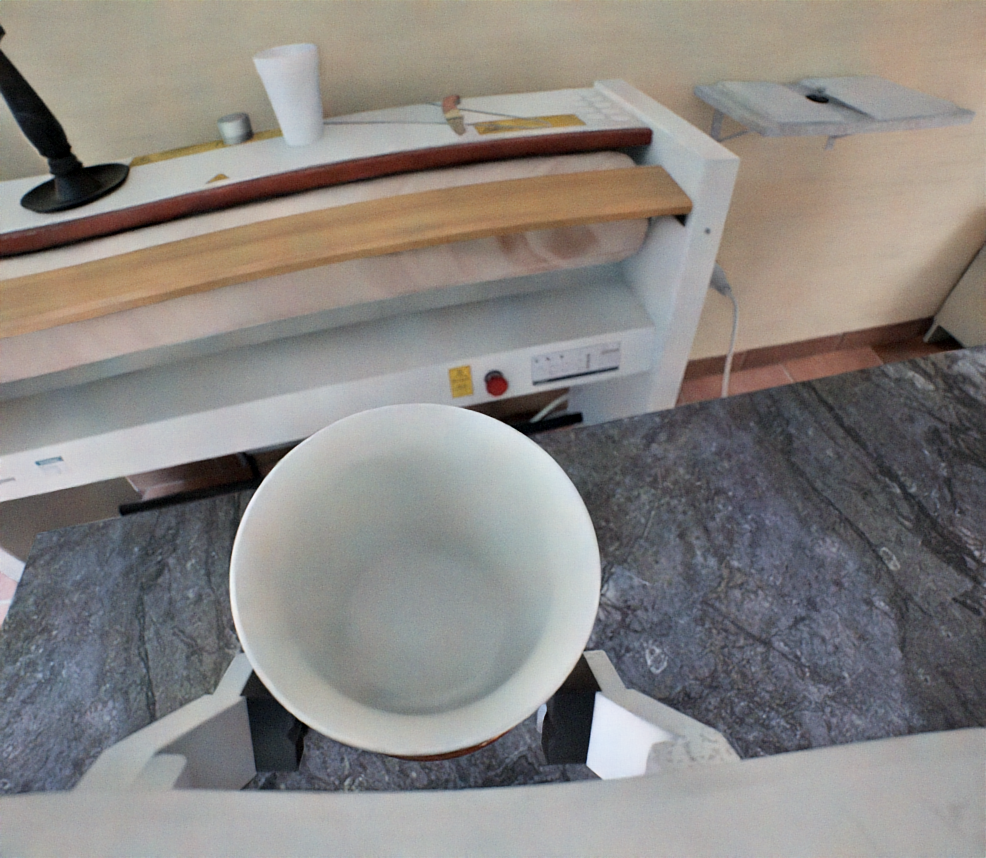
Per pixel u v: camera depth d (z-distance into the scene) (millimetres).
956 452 537
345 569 136
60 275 643
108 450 818
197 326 730
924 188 1350
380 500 133
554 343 892
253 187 686
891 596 436
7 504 915
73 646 430
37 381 864
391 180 730
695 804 60
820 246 1434
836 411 584
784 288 1531
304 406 859
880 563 457
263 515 104
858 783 62
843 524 487
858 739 363
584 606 98
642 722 89
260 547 102
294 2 776
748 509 505
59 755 373
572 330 913
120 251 666
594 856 53
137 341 720
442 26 855
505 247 755
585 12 883
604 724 96
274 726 92
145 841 51
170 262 646
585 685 100
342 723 84
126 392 860
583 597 100
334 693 93
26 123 628
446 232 665
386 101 933
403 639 140
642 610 446
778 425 573
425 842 54
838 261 1494
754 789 62
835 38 999
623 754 93
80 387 876
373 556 144
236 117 775
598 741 98
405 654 137
